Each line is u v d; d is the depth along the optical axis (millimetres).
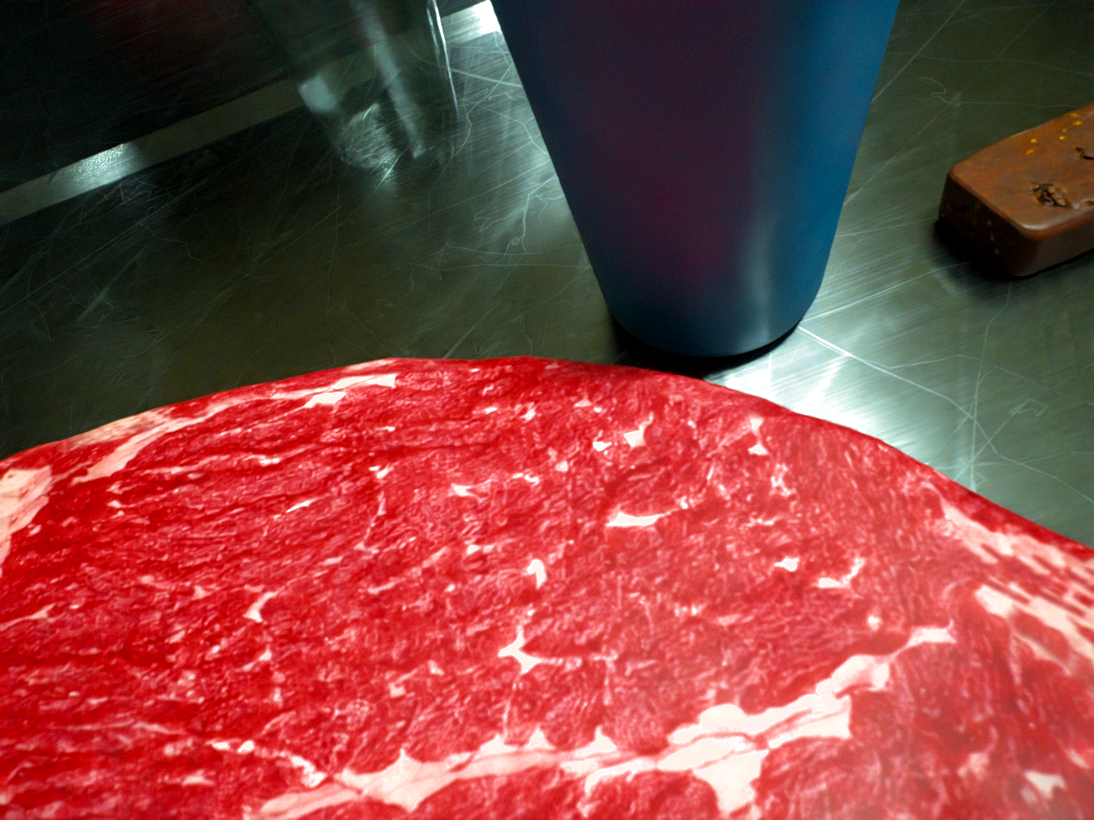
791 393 155
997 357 148
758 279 138
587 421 142
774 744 101
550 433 143
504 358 159
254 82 280
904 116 197
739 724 103
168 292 232
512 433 145
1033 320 151
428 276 206
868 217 179
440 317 195
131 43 260
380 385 162
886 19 114
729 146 110
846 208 183
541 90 123
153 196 271
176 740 124
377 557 135
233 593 138
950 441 140
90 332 230
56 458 173
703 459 131
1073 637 101
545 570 123
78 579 148
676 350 161
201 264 237
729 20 93
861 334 160
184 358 211
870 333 159
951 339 153
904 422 145
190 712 126
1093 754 92
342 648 126
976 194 157
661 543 122
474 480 140
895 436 144
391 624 126
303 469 153
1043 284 156
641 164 120
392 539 136
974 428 141
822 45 101
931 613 107
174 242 249
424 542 134
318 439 157
